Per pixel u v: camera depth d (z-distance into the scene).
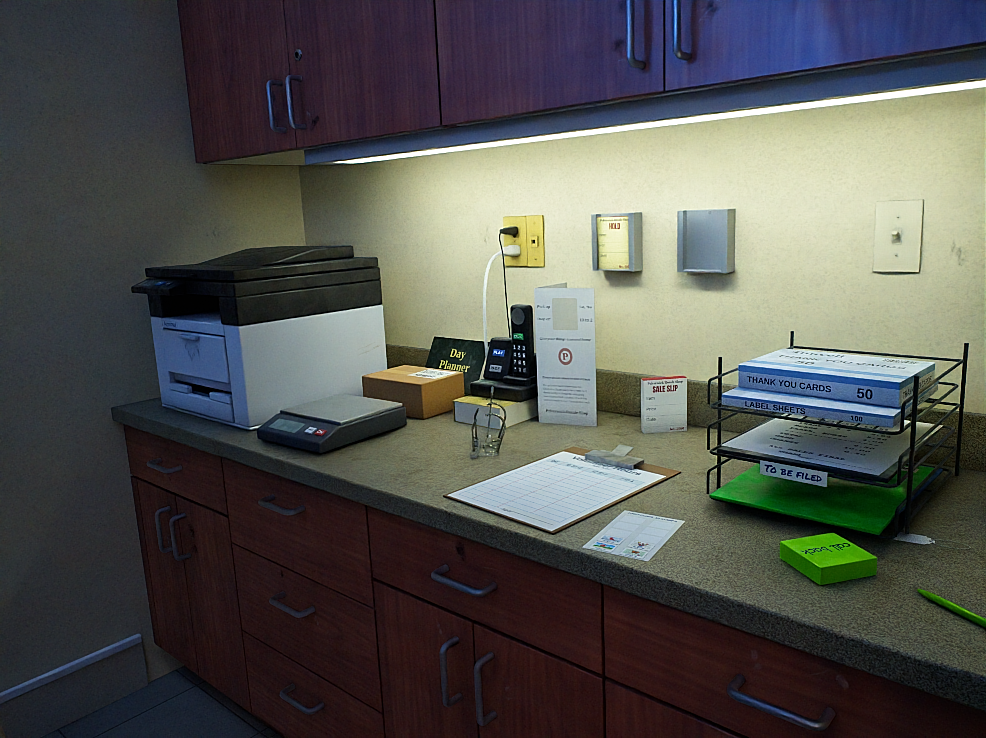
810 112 1.290
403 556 1.266
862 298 1.288
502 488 1.213
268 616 1.608
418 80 1.420
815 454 1.053
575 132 1.303
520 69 1.264
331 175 2.156
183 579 1.858
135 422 1.823
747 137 1.368
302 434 1.475
